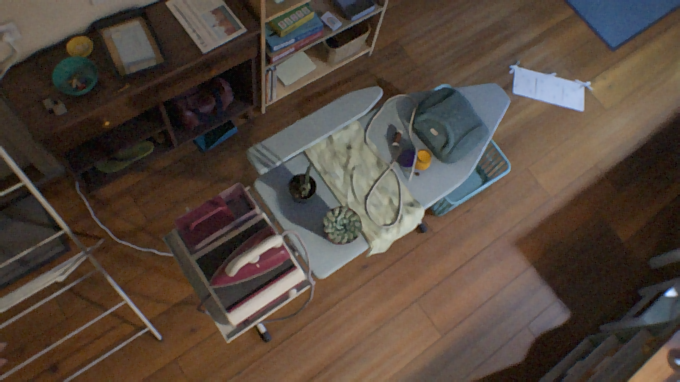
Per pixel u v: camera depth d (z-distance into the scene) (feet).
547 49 10.694
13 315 7.582
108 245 8.129
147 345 7.687
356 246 5.592
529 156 9.718
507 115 9.979
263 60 7.840
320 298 8.273
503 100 6.519
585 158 9.867
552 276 8.922
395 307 8.378
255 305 5.008
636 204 9.656
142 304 7.884
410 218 5.754
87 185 7.836
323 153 5.917
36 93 6.080
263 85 8.473
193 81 6.936
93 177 7.857
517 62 10.403
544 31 10.858
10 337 7.471
